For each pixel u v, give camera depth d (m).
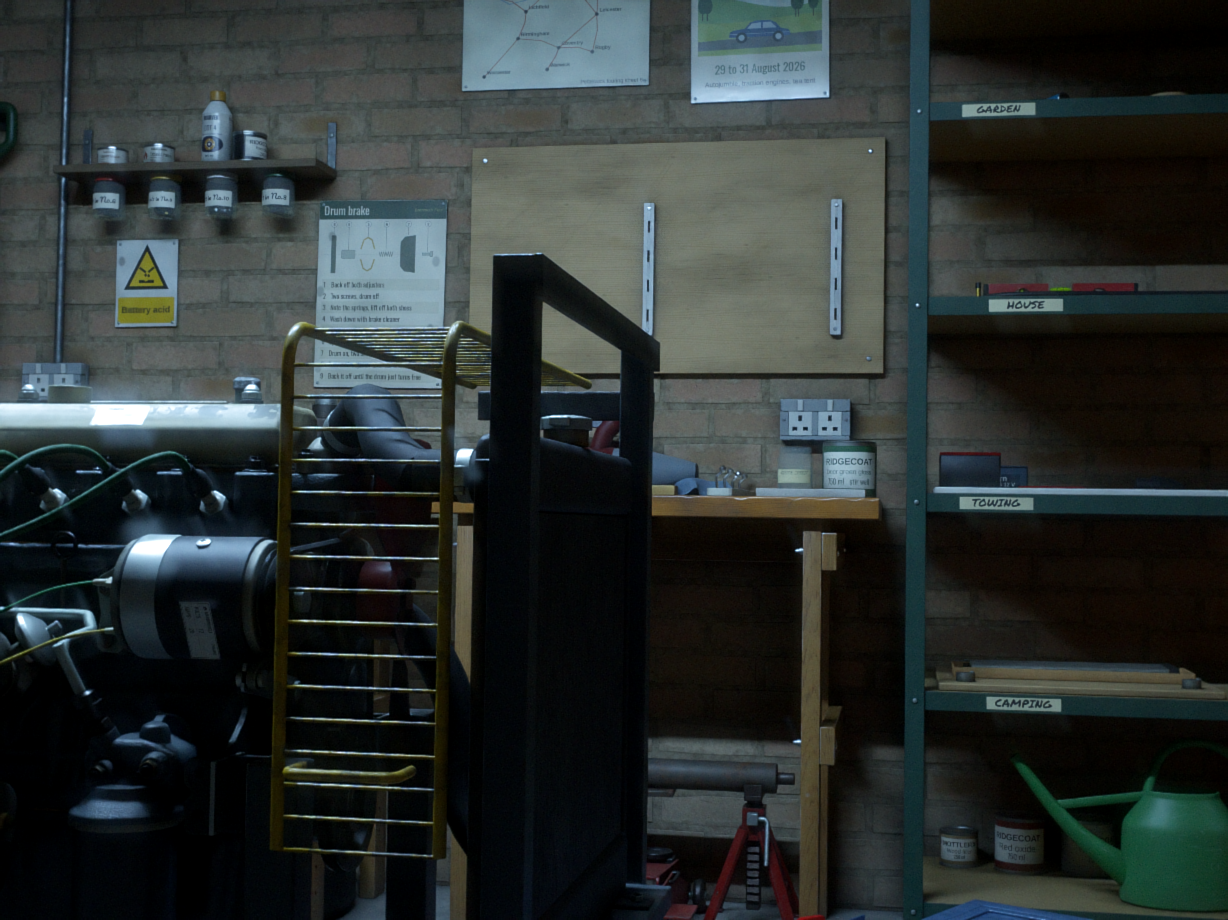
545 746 1.222
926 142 2.955
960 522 3.347
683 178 3.462
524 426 1.102
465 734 1.538
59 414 1.440
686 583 3.444
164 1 3.713
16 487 1.402
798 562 3.368
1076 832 2.941
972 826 3.316
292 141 3.645
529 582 1.100
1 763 1.369
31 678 1.354
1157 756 2.936
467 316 3.553
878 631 3.367
